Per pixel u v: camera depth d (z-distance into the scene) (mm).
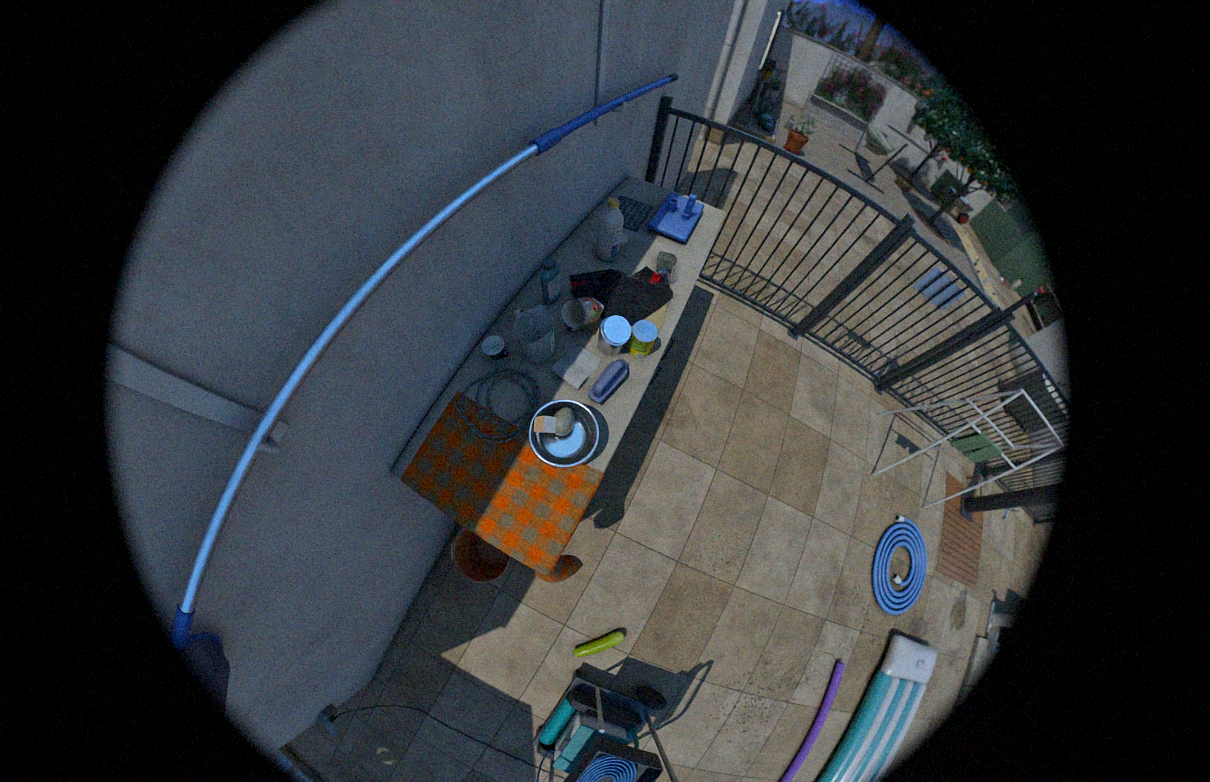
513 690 1183
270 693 417
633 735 898
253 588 378
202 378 235
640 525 1550
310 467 488
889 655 1106
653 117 1183
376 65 231
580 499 761
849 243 2661
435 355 761
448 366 842
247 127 152
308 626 572
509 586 1405
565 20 414
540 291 1006
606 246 997
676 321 981
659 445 1717
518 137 581
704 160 3048
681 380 1874
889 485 1634
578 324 883
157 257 131
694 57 1134
